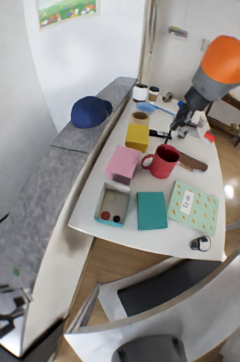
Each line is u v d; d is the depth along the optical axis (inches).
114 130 22.01
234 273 10.18
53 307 14.52
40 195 13.30
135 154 16.60
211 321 6.97
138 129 19.14
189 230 14.03
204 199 15.58
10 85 26.27
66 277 19.84
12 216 11.81
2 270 8.47
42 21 12.78
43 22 13.31
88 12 12.64
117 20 15.45
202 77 8.00
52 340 11.43
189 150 20.44
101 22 16.35
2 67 18.48
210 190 16.76
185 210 14.86
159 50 43.14
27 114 41.31
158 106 27.39
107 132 23.04
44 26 15.06
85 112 16.59
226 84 6.85
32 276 8.95
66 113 53.47
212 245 12.88
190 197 15.72
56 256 14.67
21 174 49.40
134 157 16.36
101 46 24.34
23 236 10.89
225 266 11.26
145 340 6.51
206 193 16.51
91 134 18.05
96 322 25.04
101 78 35.34
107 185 15.24
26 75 30.17
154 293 24.01
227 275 10.26
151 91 24.68
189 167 18.04
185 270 26.62
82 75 35.10
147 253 37.84
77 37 21.33
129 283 28.54
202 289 9.92
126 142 18.05
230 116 59.16
